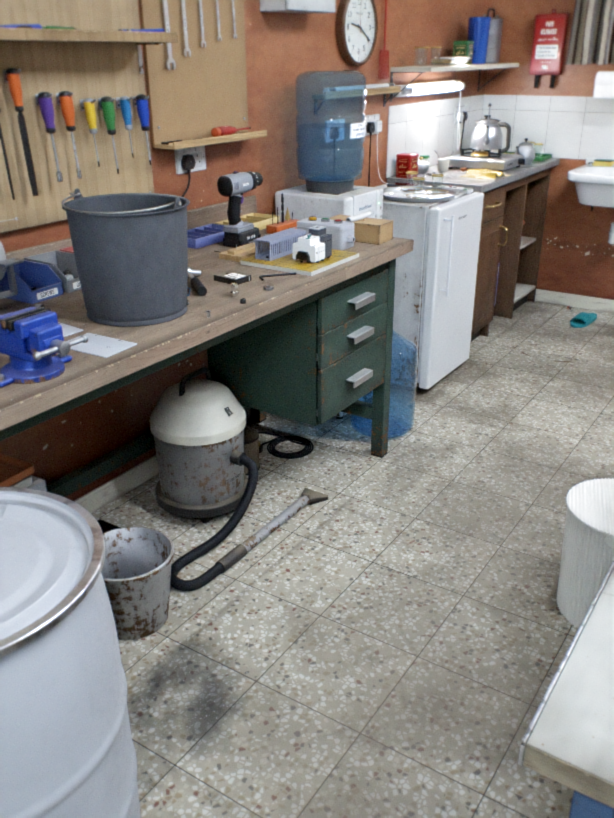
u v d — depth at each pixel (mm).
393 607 2221
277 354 2556
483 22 4065
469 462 3002
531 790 1675
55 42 2121
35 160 2151
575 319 4536
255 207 3028
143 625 2087
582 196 4195
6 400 1470
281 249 2429
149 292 1833
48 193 2210
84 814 1187
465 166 4097
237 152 2899
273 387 2617
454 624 2155
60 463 2517
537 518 2641
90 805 1195
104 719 1194
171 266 1845
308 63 3141
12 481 2004
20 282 2026
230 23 2692
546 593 2277
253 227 2644
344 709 1879
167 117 2545
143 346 1738
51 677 1072
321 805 1643
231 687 1945
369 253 2530
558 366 3910
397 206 3302
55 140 2190
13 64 2033
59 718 1095
